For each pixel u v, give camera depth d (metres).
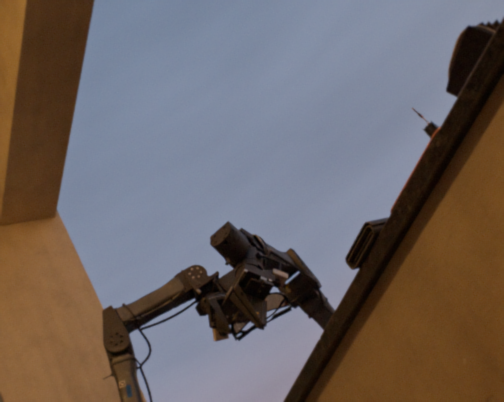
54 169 2.956
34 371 2.610
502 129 0.964
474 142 1.004
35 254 2.978
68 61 2.629
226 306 1.611
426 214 1.094
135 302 1.853
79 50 2.619
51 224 3.115
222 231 1.647
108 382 2.662
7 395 2.518
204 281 1.869
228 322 1.770
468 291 1.047
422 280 1.119
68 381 2.620
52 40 2.539
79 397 2.588
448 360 1.097
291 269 1.895
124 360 1.752
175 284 1.877
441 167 1.043
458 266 1.057
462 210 1.037
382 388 1.228
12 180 2.892
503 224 0.982
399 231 1.119
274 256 1.820
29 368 2.613
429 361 1.130
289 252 1.930
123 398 1.703
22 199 2.987
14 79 2.599
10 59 2.606
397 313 1.174
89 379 2.649
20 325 2.726
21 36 2.474
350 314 1.243
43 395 2.555
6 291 2.814
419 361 1.147
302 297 1.893
